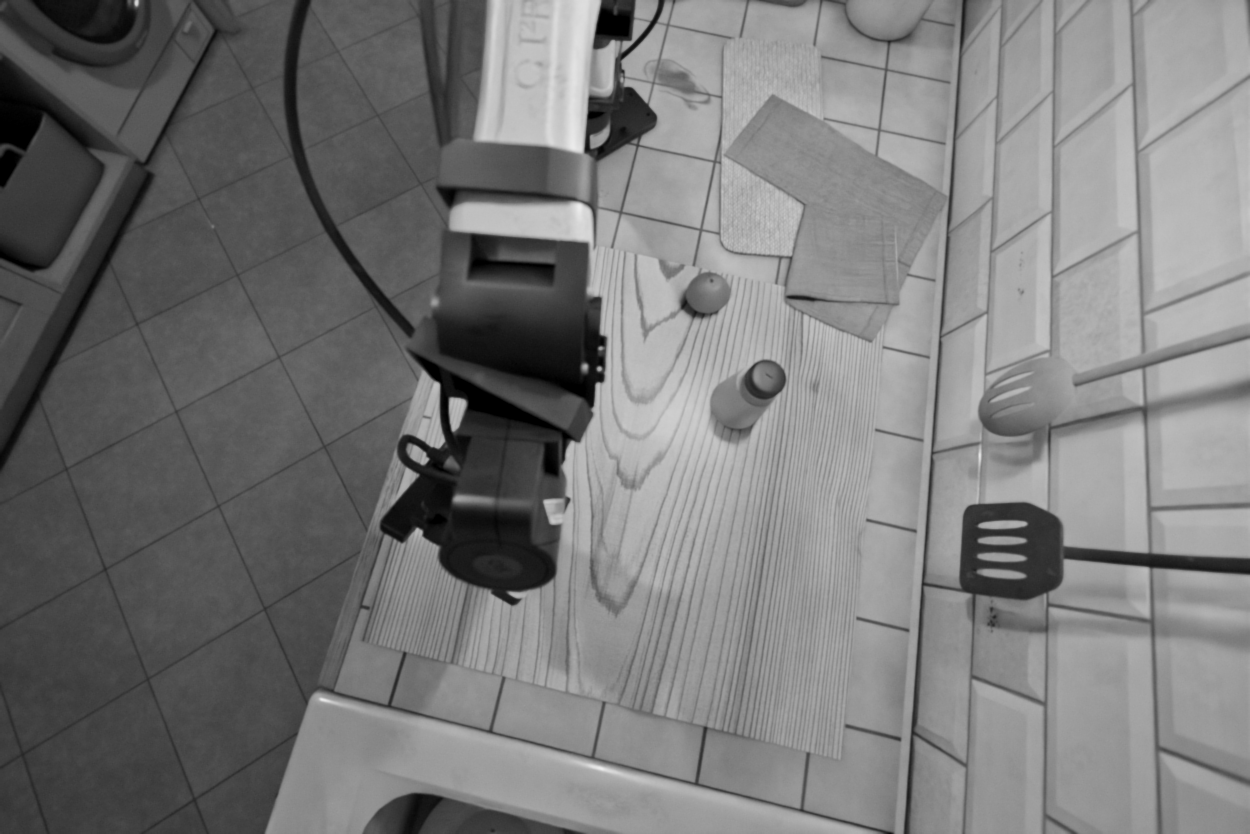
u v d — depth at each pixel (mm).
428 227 1637
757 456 568
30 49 1300
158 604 1349
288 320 1550
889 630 529
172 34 1647
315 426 1473
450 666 511
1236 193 325
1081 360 408
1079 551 330
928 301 621
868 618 531
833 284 613
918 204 648
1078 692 352
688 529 547
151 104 1630
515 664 511
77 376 1492
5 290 1312
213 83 1751
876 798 492
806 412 582
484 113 217
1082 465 387
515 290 216
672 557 540
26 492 1410
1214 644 284
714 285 562
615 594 530
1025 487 433
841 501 558
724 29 715
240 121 1717
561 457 257
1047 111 513
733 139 665
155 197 1640
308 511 1416
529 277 219
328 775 482
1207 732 279
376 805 482
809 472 565
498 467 221
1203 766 280
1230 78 346
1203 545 300
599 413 576
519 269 223
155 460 1439
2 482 1415
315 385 1503
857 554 545
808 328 607
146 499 1413
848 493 561
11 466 1426
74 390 1482
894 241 634
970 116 646
